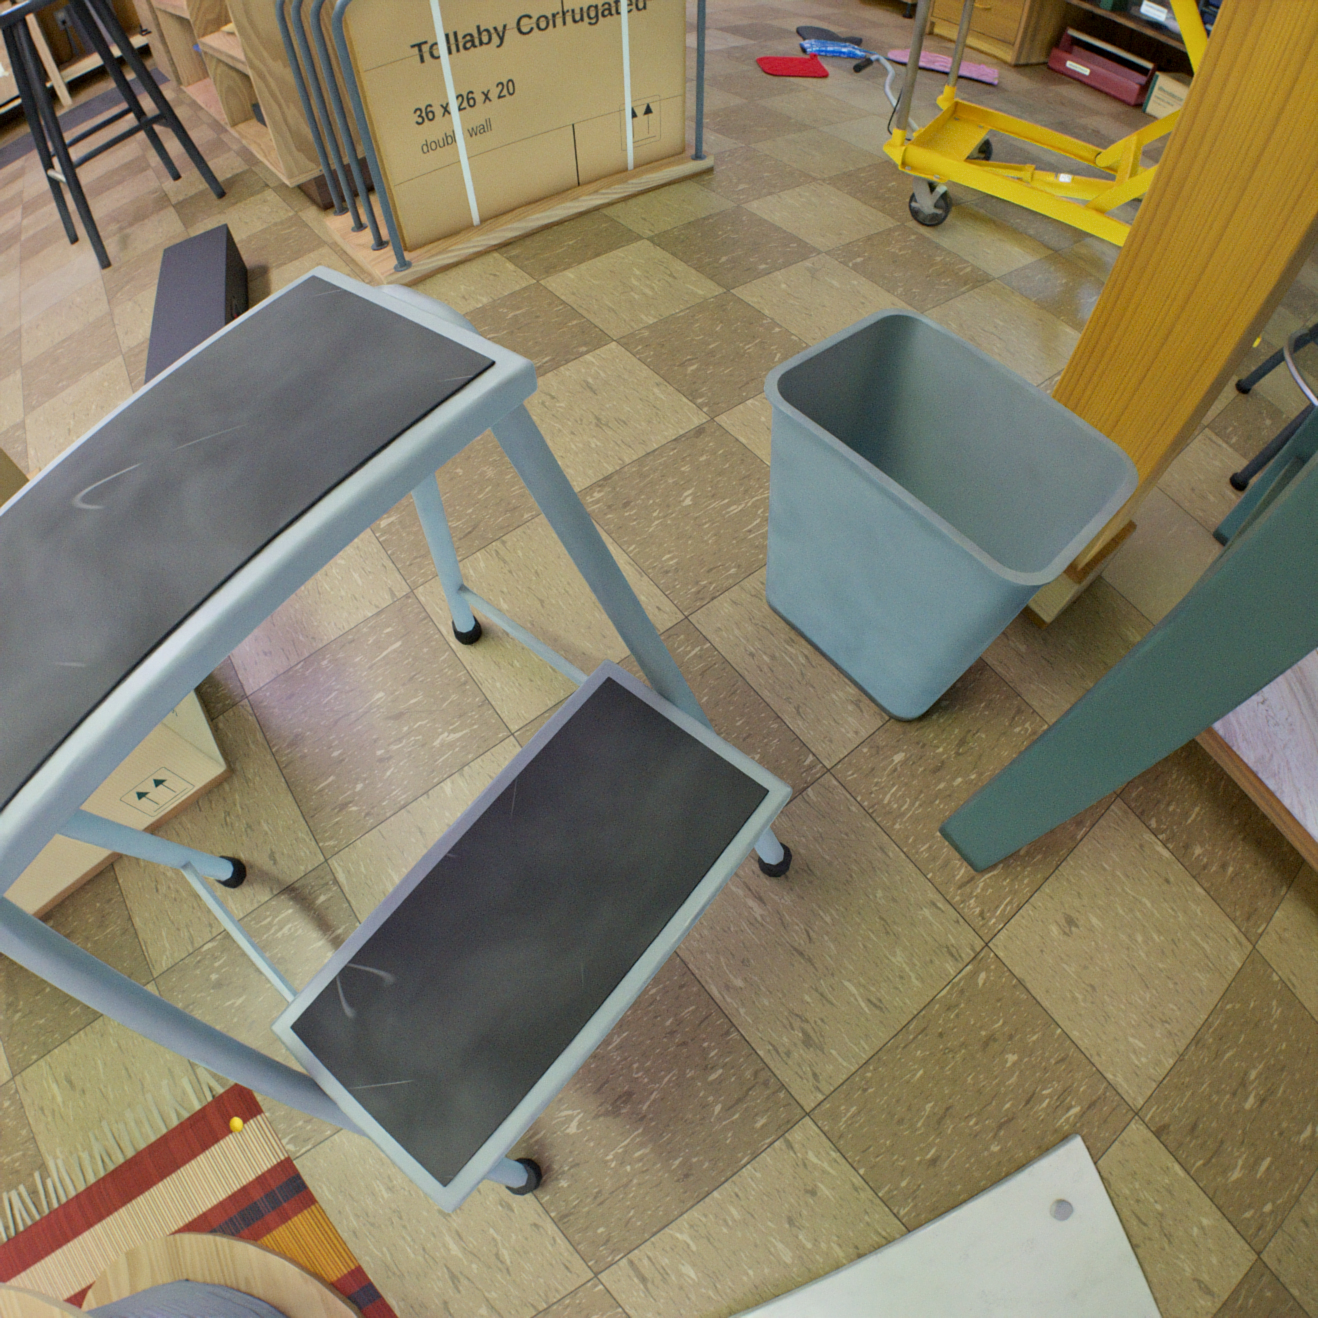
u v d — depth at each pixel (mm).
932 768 700
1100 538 647
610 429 933
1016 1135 528
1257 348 1085
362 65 817
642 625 434
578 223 1215
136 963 601
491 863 416
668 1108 554
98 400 1032
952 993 594
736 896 643
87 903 628
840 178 1318
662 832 425
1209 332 440
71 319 1188
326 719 733
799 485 585
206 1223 482
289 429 264
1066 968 598
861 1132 539
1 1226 448
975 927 622
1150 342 489
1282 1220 452
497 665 763
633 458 906
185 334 923
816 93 1598
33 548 240
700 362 1001
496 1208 511
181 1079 549
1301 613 255
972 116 1290
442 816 682
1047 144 1249
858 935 623
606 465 901
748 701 739
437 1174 330
